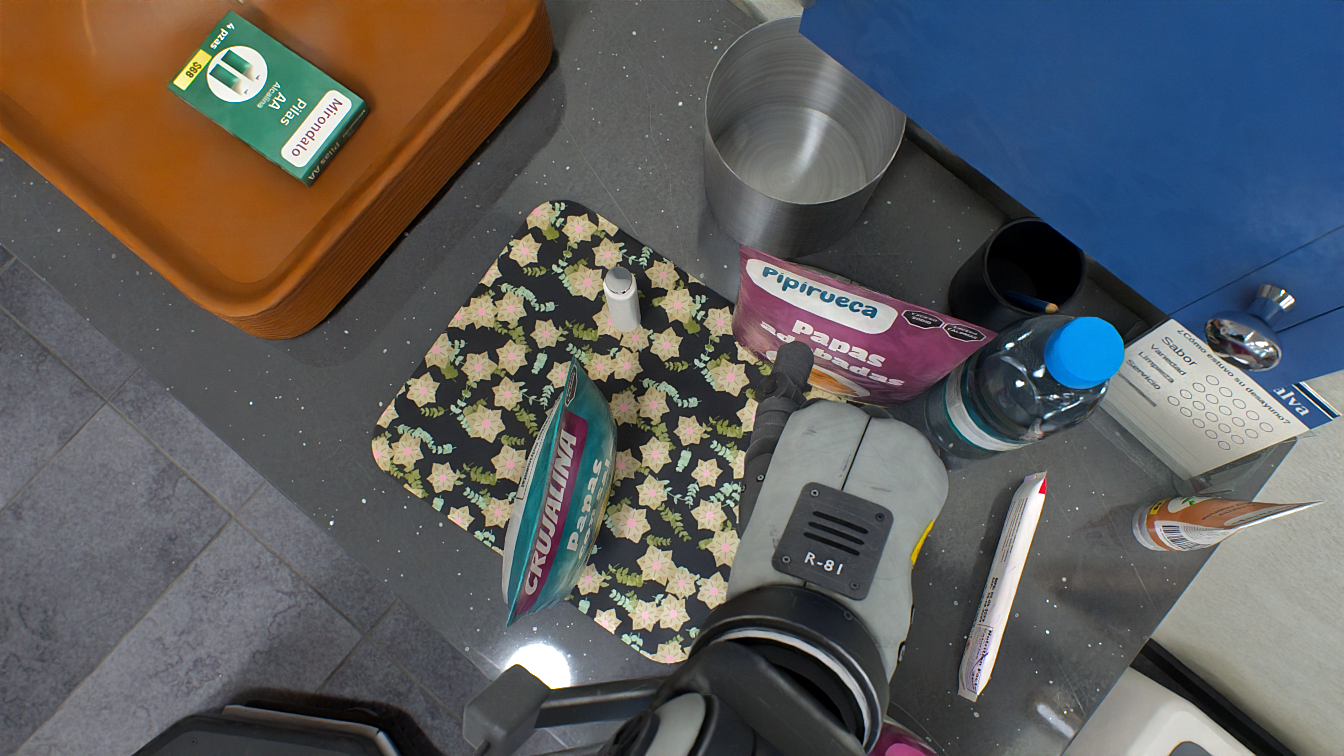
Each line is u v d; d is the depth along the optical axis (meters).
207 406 0.733
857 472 0.394
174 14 0.708
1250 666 1.276
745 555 0.378
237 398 0.734
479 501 0.718
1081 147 0.382
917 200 0.758
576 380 0.554
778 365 0.465
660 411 0.729
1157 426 0.700
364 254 0.713
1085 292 0.746
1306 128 0.300
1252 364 0.368
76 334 1.632
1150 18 0.307
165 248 0.673
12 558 1.573
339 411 0.732
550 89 0.773
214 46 0.685
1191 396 0.659
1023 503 0.684
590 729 0.695
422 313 0.744
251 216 0.683
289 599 1.562
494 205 0.758
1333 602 0.953
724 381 0.732
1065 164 0.398
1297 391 0.597
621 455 0.723
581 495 0.570
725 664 0.322
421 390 0.732
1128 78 0.335
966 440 0.663
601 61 0.777
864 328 0.573
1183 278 0.405
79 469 1.596
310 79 0.681
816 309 0.574
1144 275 0.422
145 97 0.697
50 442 1.603
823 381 0.675
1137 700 1.361
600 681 0.700
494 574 0.712
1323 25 0.269
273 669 1.545
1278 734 1.435
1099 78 0.344
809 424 0.409
